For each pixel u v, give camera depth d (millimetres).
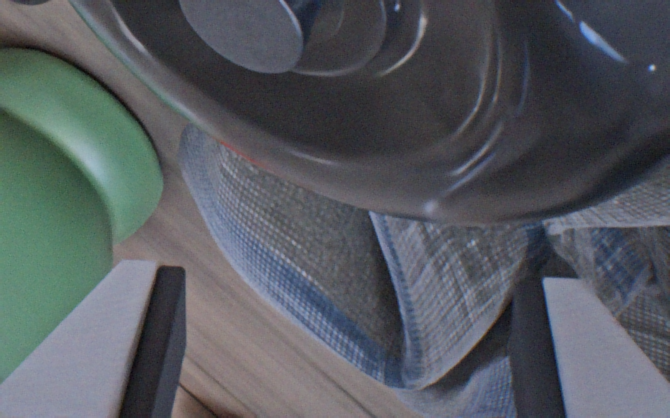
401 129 251
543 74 223
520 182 243
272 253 390
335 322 383
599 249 365
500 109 232
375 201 267
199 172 415
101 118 479
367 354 378
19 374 111
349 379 522
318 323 386
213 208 405
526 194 246
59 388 109
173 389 122
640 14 213
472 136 240
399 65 245
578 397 106
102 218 476
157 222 525
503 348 388
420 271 370
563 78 223
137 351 117
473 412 427
